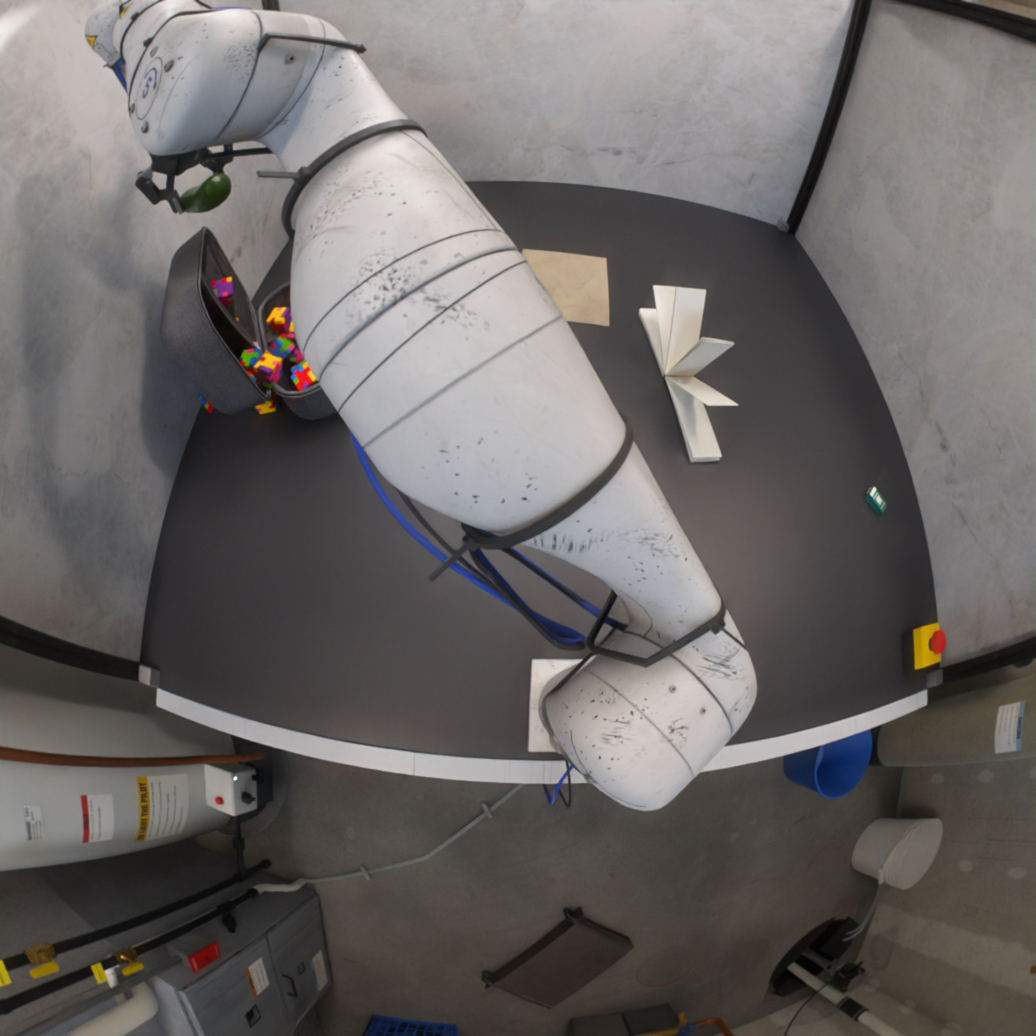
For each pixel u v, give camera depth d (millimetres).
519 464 140
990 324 311
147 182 267
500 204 899
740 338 725
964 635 417
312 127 134
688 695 187
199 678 504
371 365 129
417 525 591
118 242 357
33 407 281
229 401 500
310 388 567
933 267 422
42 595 308
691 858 1062
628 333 720
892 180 429
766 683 498
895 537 568
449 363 127
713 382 681
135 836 481
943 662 462
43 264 223
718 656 189
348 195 118
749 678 192
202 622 536
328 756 477
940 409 506
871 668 488
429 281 121
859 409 671
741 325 740
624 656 205
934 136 225
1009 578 317
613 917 986
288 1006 483
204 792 777
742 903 946
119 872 518
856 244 657
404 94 684
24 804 203
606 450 149
